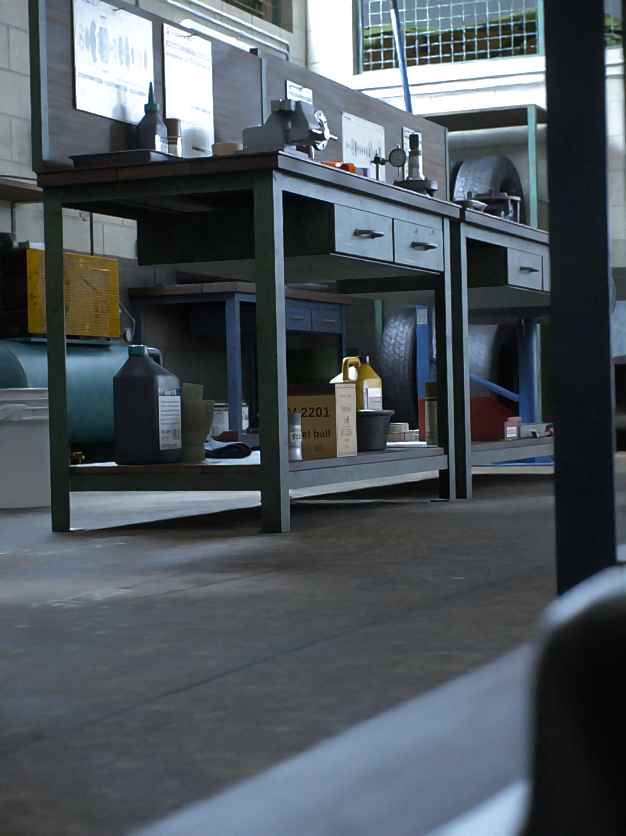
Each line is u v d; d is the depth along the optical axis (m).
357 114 6.434
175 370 9.269
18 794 1.365
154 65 4.881
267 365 4.133
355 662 2.022
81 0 4.509
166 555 3.571
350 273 5.133
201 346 9.554
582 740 0.422
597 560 1.446
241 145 4.633
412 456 5.007
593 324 1.444
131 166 4.235
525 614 2.438
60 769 1.457
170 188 4.228
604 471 1.443
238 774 1.420
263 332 4.135
